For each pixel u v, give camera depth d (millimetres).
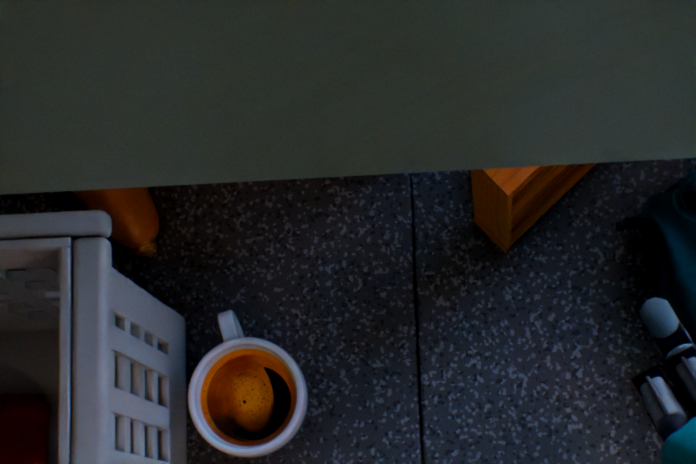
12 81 229
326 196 905
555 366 871
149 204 891
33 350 898
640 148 280
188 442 883
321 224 902
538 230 888
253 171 289
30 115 247
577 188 891
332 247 898
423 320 884
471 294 884
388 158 282
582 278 880
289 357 830
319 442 876
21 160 275
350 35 213
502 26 211
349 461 872
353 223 900
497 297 882
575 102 249
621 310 874
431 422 871
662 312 756
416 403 875
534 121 260
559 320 876
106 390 642
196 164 282
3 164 278
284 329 891
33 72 225
